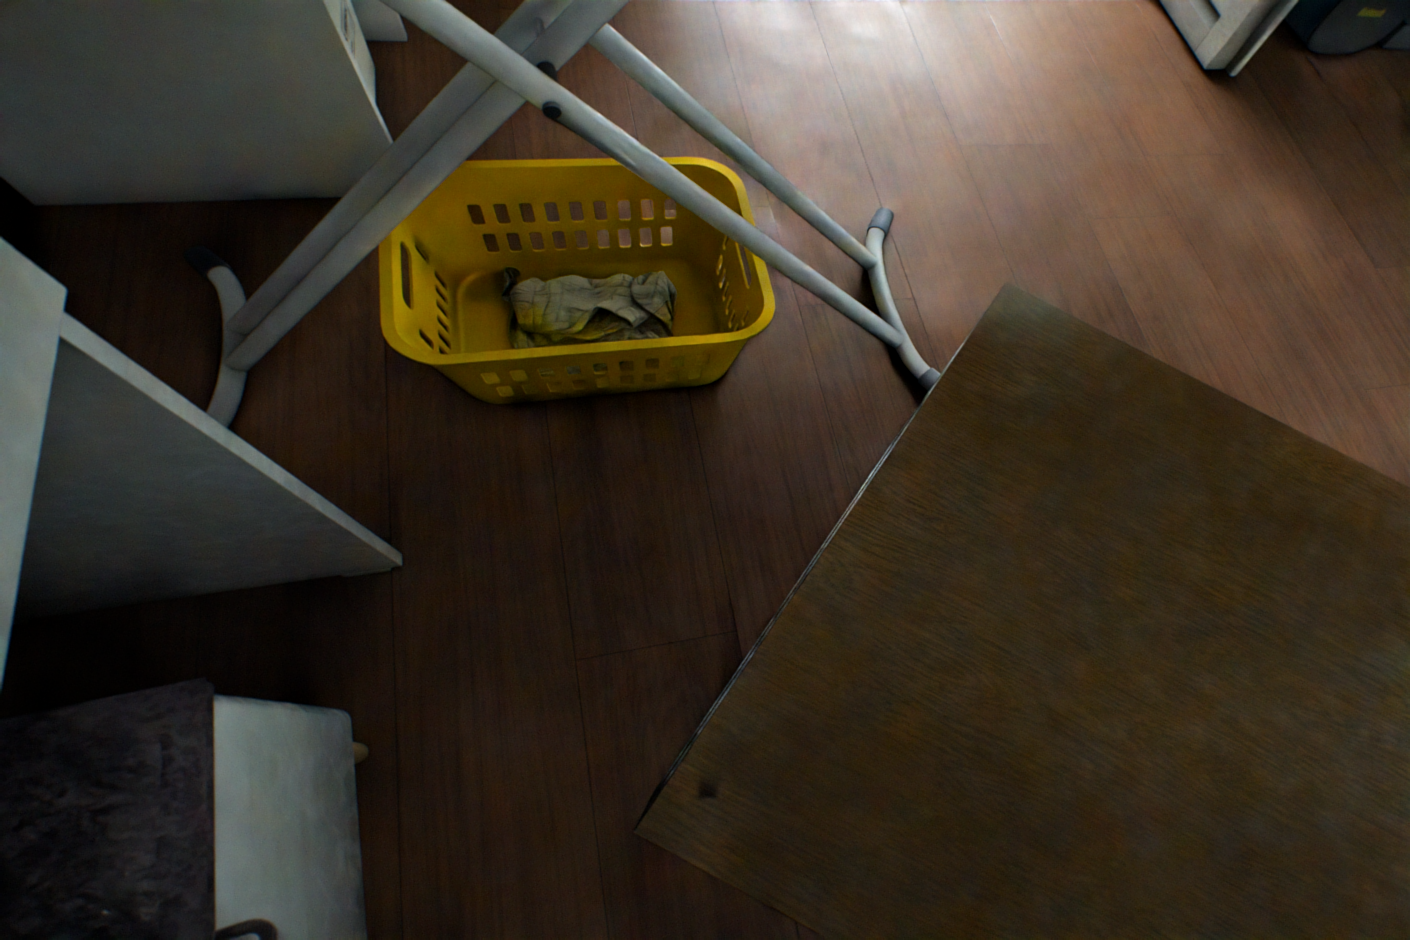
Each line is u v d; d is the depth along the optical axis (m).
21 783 0.441
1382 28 1.812
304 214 1.129
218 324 1.032
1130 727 0.585
